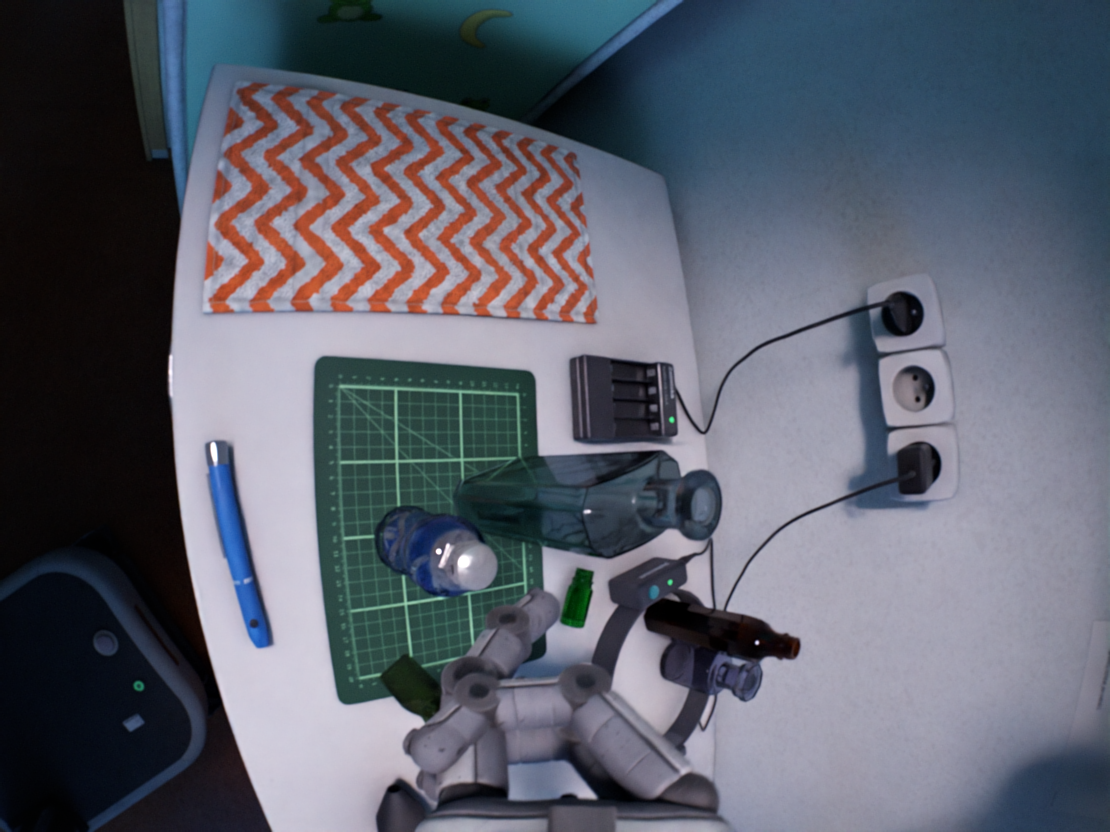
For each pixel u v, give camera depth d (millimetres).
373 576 298
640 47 578
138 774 522
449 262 351
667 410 447
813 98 399
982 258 298
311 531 279
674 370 506
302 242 283
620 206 481
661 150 578
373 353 315
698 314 563
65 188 682
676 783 102
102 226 751
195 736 609
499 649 166
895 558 382
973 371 317
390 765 285
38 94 598
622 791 120
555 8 443
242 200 257
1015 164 255
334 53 428
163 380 852
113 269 775
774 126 444
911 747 343
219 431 249
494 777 114
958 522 331
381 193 320
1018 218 264
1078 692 219
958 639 322
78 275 720
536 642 370
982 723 288
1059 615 246
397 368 323
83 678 504
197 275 243
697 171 538
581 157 454
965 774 289
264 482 264
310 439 285
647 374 456
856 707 401
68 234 698
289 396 278
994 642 292
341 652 277
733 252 514
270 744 238
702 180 534
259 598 252
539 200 410
